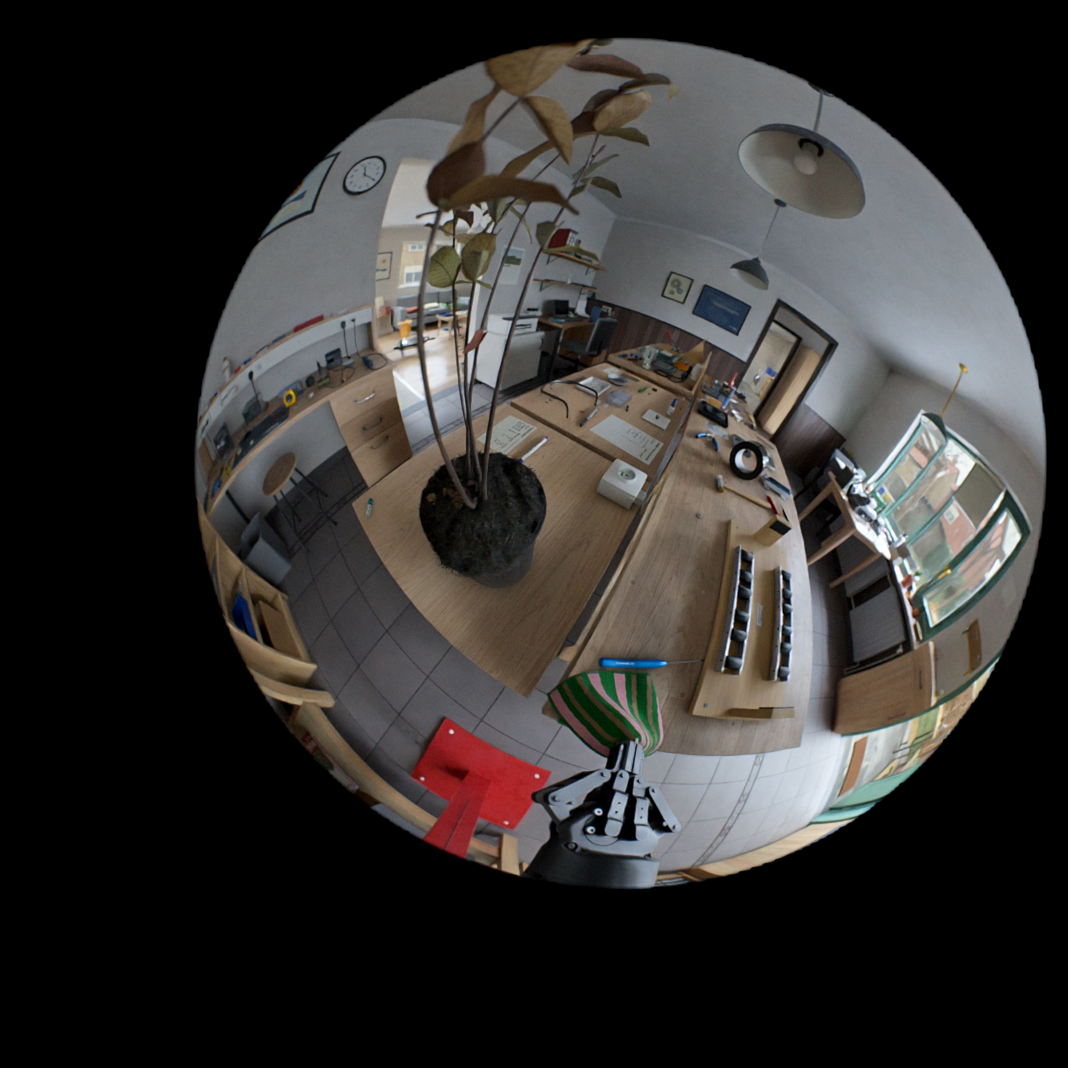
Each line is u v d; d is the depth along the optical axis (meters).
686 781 0.283
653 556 0.392
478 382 2.144
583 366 3.262
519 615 0.284
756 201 0.712
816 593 1.390
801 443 2.845
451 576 0.280
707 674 0.230
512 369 2.017
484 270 0.101
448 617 0.230
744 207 0.872
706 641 0.285
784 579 0.392
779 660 0.251
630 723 0.127
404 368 1.936
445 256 0.097
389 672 0.328
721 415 0.990
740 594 0.337
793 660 0.258
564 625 0.297
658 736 0.140
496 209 0.057
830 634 1.049
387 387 0.762
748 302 2.204
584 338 2.995
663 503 0.499
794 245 1.017
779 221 0.809
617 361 1.232
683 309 2.628
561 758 0.358
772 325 5.594
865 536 1.014
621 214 1.909
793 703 0.178
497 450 0.519
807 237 0.780
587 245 2.137
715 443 0.783
